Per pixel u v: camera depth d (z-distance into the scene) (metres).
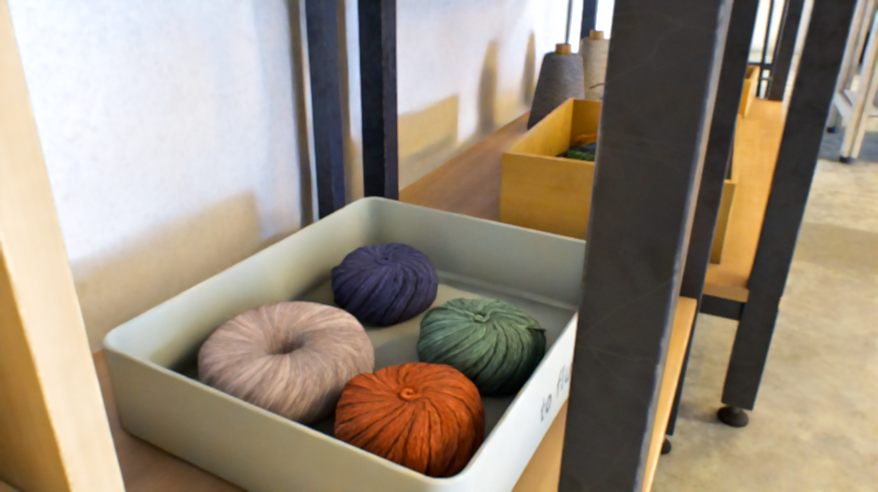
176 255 0.718
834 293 1.196
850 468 0.789
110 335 0.489
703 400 0.906
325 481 0.403
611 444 0.222
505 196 0.926
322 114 0.839
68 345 0.201
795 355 1.010
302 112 0.872
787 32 1.694
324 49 0.803
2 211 0.174
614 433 0.220
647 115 0.178
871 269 1.289
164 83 0.659
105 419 0.219
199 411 0.443
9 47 0.168
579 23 2.059
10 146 0.173
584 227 0.896
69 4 0.553
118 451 0.490
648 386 0.208
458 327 0.545
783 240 0.744
